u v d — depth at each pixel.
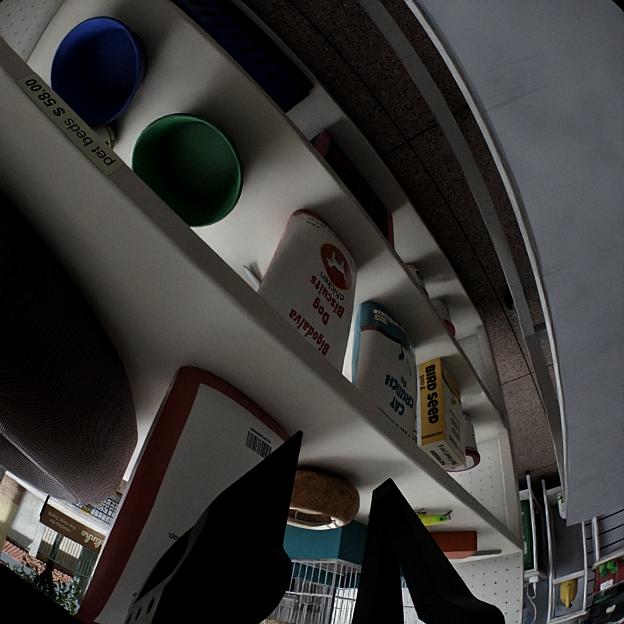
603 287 0.175
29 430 0.158
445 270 0.901
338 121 0.692
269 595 0.052
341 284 0.417
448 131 0.564
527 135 0.132
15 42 0.248
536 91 0.117
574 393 0.244
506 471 0.673
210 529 0.057
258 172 0.438
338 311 0.402
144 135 0.370
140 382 0.277
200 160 0.432
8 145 0.141
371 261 0.504
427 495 0.347
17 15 0.188
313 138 0.708
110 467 0.225
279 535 0.073
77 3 0.264
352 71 0.681
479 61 0.115
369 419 0.263
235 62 0.351
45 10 0.240
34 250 0.174
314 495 0.298
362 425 0.264
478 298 1.047
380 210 0.790
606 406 0.250
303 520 0.349
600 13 0.067
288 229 0.434
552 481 1.878
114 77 0.353
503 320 1.086
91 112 0.365
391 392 0.457
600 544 1.453
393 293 0.536
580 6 0.072
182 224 0.188
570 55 0.097
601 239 0.156
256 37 0.483
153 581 0.073
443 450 0.519
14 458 0.279
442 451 0.521
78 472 0.195
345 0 0.561
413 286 0.521
